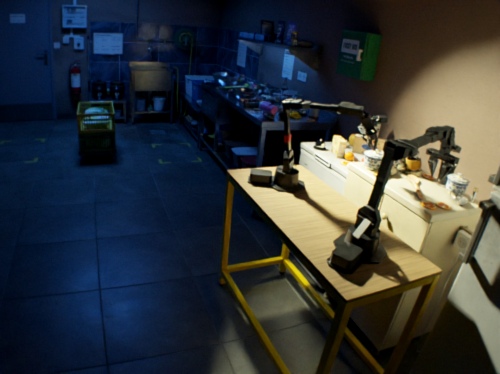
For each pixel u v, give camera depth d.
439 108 2.155
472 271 1.275
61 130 4.918
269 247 2.841
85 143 3.842
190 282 2.362
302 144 2.496
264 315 2.158
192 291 2.284
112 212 3.052
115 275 2.325
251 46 4.339
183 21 5.516
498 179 1.112
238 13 5.024
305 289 2.250
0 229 2.595
